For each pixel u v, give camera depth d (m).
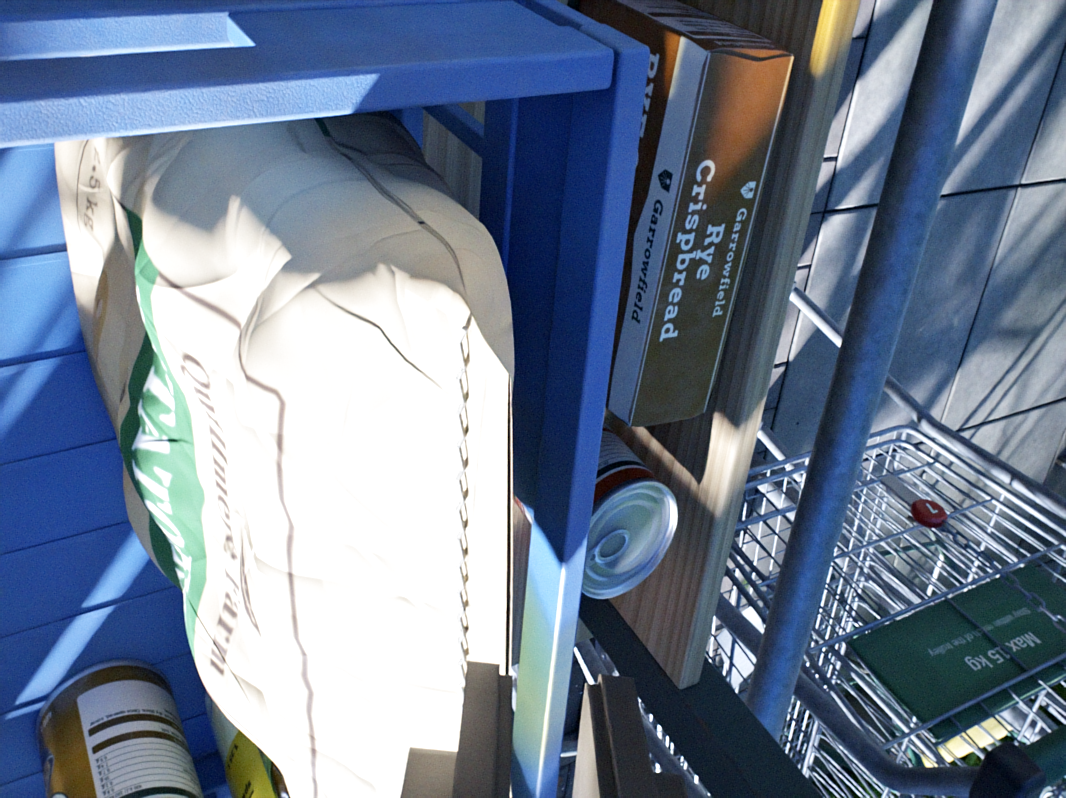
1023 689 1.113
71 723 0.544
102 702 0.550
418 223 0.250
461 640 0.247
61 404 0.494
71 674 0.566
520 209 0.371
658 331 0.522
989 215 2.250
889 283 0.713
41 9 0.276
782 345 2.090
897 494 1.203
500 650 0.223
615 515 0.591
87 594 0.548
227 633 0.347
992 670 1.131
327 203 0.265
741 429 0.592
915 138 0.670
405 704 0.279
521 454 0.405
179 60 0.251
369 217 0.255
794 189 0.526
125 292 0.380
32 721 0.567
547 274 0.361
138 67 0.244
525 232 0.370
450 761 0.141
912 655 1.137
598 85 0.297
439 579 0.250
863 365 0.743
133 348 0.362
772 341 0.570
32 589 0.531
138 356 0.355
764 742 0.658
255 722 0.347
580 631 0.801
